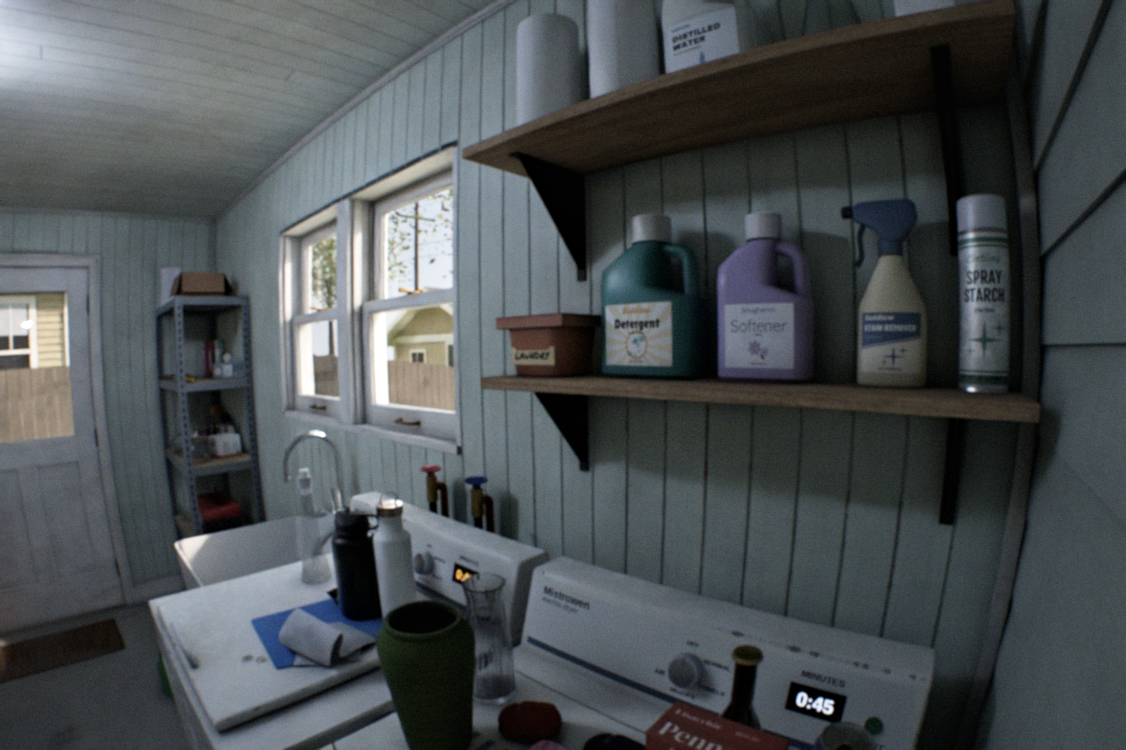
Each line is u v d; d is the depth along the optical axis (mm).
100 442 2386
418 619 695
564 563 965
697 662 703
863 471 724
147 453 2614
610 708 739
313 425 1938
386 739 651
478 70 1189
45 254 2078
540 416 1142
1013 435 581
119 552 2457
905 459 685
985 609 607
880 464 707
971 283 546
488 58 1163
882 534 708
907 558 684
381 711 729
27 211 1977
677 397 702
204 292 2376
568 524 1116
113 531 2435
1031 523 511
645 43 782
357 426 1690
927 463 662
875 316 630
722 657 694
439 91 1294
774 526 823
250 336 2413
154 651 2081
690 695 708
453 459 1355
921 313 601
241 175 2169
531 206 1110
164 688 1772
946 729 635
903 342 609
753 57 542
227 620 898
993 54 432
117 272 2417
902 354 611
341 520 945
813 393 583
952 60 465
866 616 726
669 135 792
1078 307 363
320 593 1058
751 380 737
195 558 1527
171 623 796
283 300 2112
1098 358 317
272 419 2264
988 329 534
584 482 1078
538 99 876
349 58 1318
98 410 2374
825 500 765
